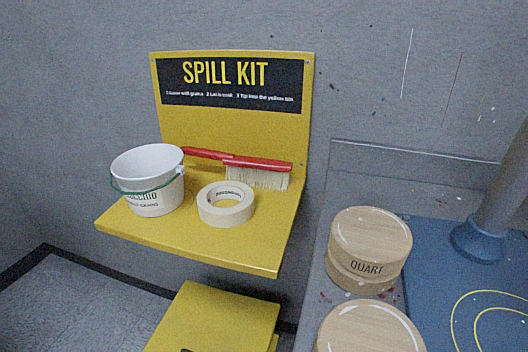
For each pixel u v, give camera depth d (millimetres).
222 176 675
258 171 637
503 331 269
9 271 1235
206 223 520
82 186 980
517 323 277
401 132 559
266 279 936
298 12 495
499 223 332
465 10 412
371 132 579
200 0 527
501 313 287
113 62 660
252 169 638
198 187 632
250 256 451
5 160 1071
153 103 692
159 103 668
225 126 652
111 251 1173
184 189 624
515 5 394
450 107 501
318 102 579
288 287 928
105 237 1123
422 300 308
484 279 329
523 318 282
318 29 502
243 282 984
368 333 201
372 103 547
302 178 667
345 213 376
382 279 319
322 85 558
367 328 205
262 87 578
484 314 286
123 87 692
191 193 611
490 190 334
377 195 535
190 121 671
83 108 772
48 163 979
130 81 676
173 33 580
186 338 711
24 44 709
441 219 445
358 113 566
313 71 535
